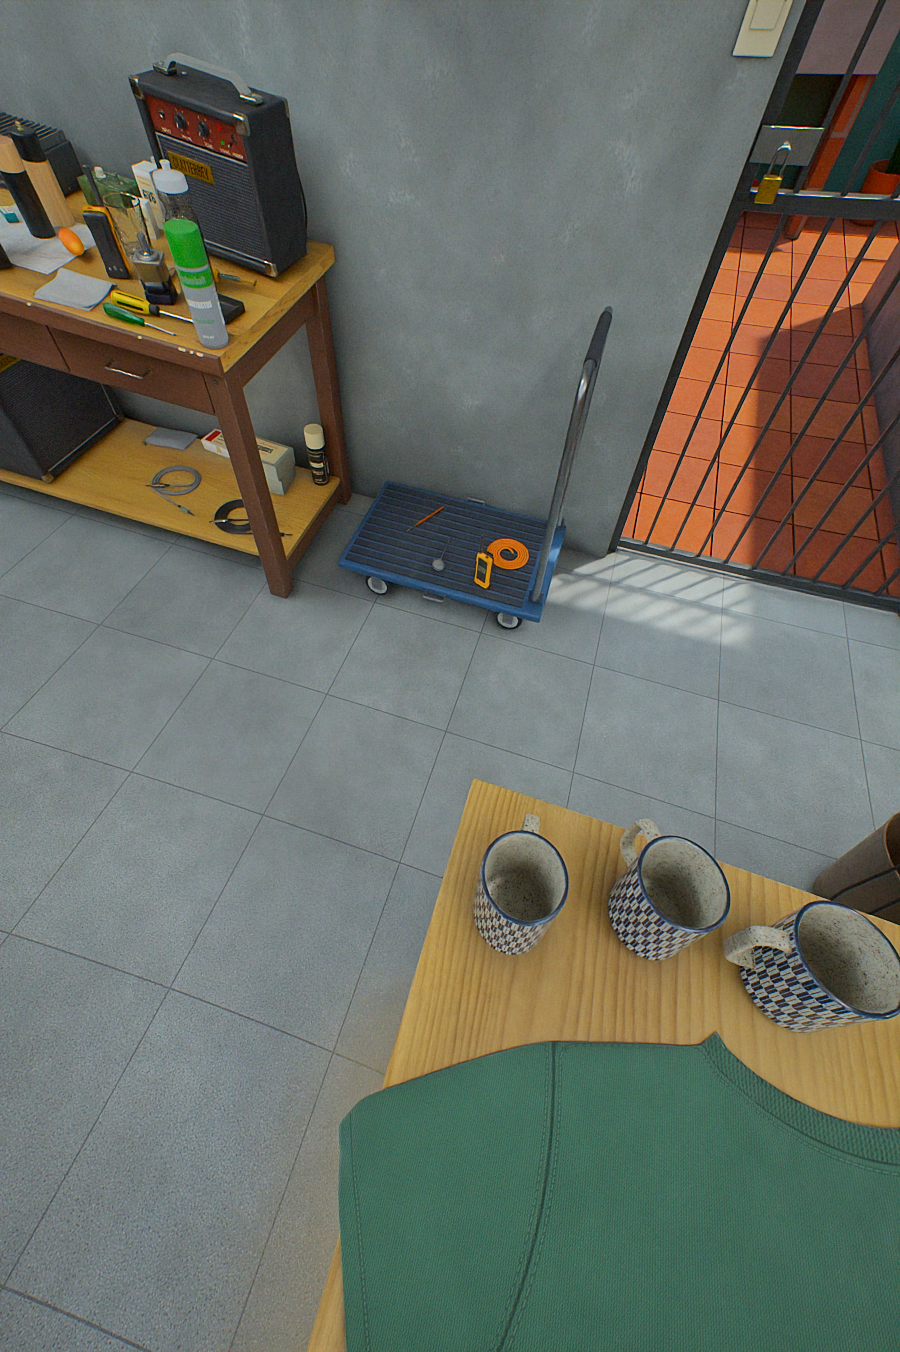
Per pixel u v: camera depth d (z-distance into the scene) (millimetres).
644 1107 538
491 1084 540
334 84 1476
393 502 2117
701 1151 525
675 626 2023
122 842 1514
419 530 2036
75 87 1682
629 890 560
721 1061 561
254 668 1841
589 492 2024
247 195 1462
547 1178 509
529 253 1575
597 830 684
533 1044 560
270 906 1436
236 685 1801
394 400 2001
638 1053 560
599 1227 496
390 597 2044
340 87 1475
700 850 556
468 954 602
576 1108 534
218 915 1421
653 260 1508
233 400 1478
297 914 1427
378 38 1398
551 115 1386
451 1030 565
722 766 1715
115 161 1770
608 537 2136
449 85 1407
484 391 1877
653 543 2182
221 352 1359
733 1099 545
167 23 1518
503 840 556
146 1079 1248
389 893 1463
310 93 1503
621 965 604
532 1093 538
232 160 1424
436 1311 468
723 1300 482
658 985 596
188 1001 1322
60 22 1600
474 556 1973
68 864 1481
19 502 2221
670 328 1599
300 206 1562
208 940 1390
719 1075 554
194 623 1935
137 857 1494
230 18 1468
